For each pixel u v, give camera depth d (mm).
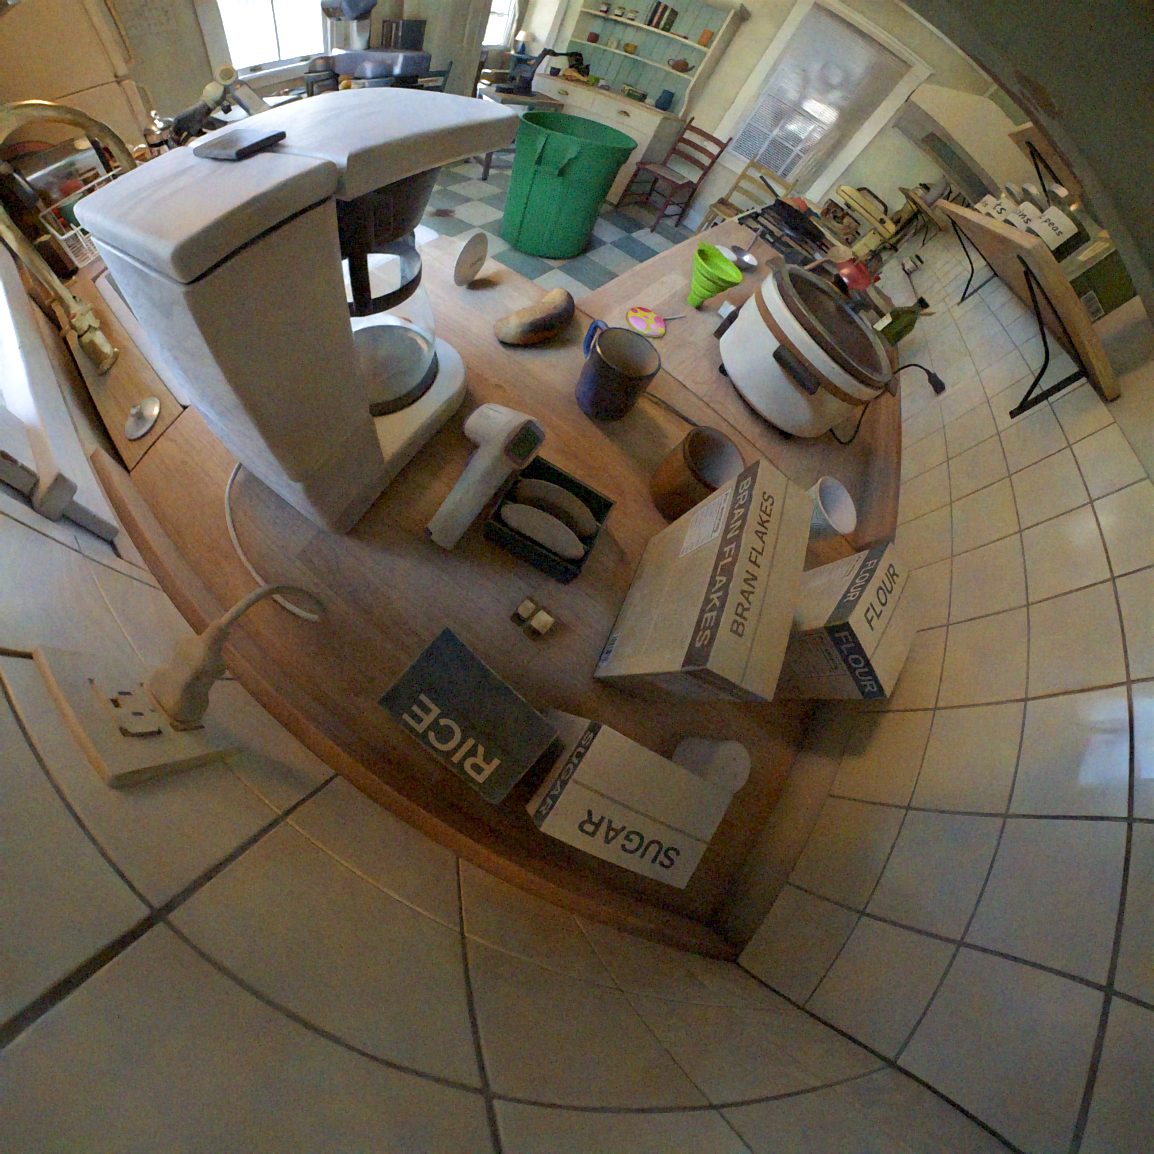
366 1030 57
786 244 964
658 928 279
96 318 275
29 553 72
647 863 216
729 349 546
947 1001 88
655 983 184
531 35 2688
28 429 88
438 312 465
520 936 182
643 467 488
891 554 324
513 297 509
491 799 225
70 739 54
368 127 101
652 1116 52
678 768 239
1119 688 104
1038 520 256
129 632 139
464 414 436
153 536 248
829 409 495
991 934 100
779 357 442
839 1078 72
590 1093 62
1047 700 175
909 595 319
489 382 457
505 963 143
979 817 183
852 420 703
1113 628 126
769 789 427
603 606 425
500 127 138
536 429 357
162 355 168
